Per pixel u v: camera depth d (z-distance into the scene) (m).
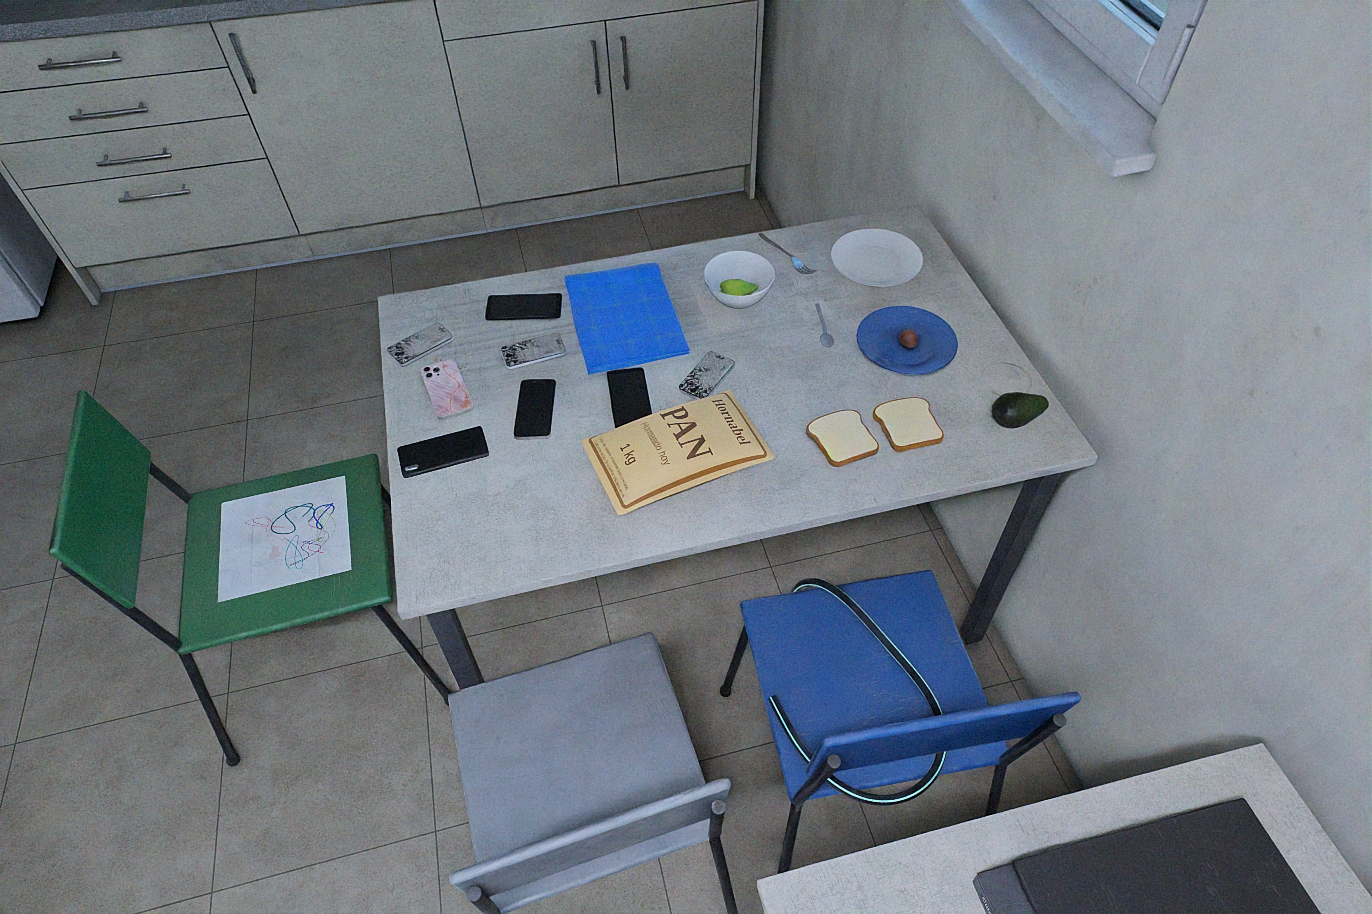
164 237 2.976
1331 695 1.301
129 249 2.978
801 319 1.913
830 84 2.613
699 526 1.579
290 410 2.778
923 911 1.189
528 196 3.188
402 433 1.725
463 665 1.712
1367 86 1.071
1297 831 1.249
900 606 1.803
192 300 3.105
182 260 3.121
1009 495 2.072
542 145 3.058
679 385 1.782
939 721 1.290
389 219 3.122
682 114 3.102
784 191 3.214
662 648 2.249
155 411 2.782
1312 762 1.362
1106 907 1.145
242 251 3.150
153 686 2.210
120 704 2.182
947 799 2.009
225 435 2.717
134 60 2.573
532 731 1.651
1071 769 2.049
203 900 1.906
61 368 2.904
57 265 3.229
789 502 1.609
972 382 1.789
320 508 1.978
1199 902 1.148
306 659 2.247
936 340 1.856
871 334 1.867
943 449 1.681
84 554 1.563
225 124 2.758
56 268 3.219
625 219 3.367
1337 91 1.108
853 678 1.707
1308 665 1.329
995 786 1.665
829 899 1.199
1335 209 1.139
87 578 1.564
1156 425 1.536
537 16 2.746
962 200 2.012
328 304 3.085
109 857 1.964
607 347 1.857
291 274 3.188
